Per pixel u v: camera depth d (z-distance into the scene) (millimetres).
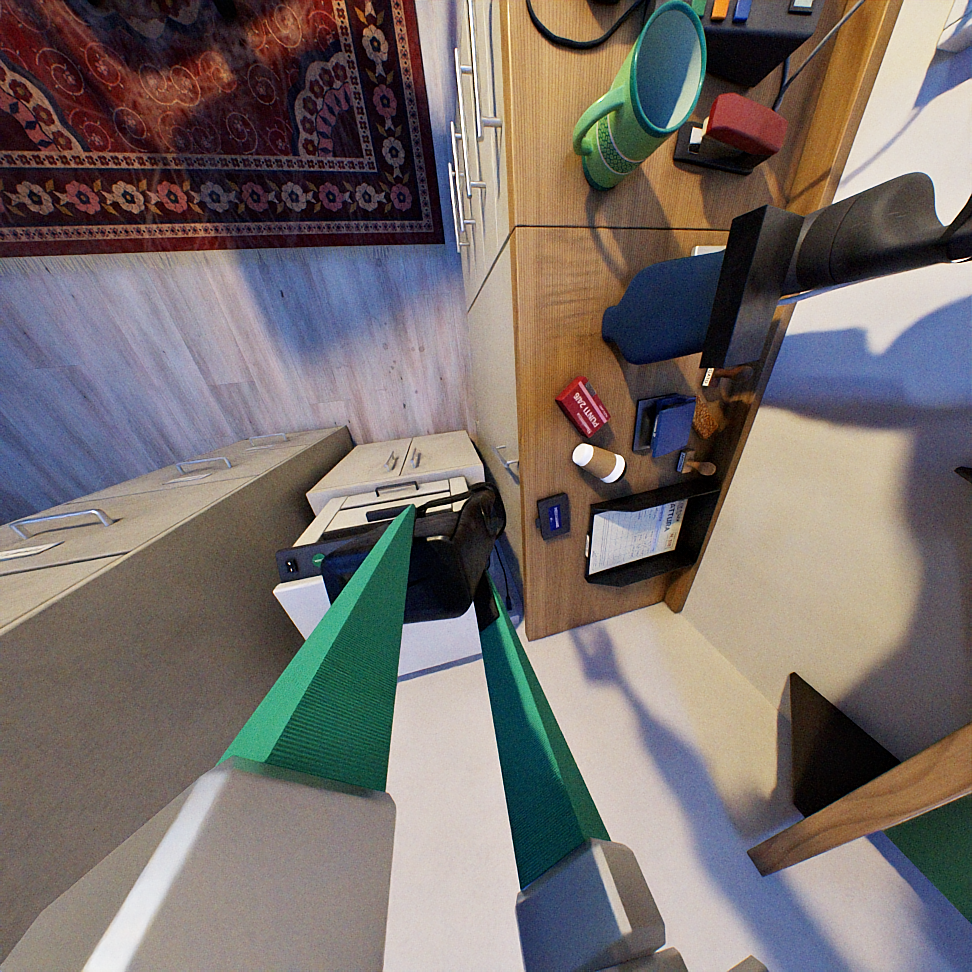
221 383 1035
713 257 287
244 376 1044
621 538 651
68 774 260
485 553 135
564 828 53
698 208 385
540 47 281
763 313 286
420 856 439
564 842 51
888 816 242
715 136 317
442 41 684
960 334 302
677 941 352
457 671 719
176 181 788
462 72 430
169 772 342
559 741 69
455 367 1218
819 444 441
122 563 333
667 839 432
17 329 841
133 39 668
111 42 662
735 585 627
